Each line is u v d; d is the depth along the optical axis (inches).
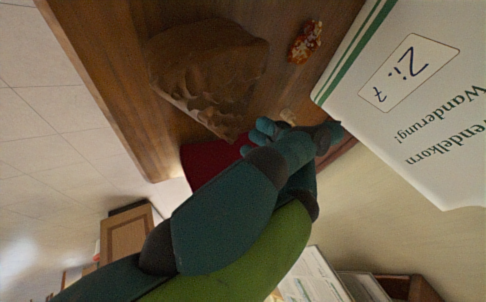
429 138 6.74
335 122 3.53
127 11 3.98
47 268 90.48
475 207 11.16
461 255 12.28
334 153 18.11
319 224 24.66
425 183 7.21
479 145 5.67
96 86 4.91
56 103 32.55
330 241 23.52
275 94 9.53
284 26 6.34
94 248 100.19
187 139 8.91
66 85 31.07
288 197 2.61
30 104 30.72
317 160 20.77
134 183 66.73
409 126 7.20
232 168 2.35
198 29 4.37
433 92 6.26
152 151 8.32
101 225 68.52
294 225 2.24
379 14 6.98
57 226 64.61
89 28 3.90
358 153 17.15
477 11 4.97
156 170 9.80
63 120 35.59
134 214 74.04
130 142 7.19
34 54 26.03
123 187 65.28
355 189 18.37
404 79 6.89
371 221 17.64
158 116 6.82
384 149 8.27
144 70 5.19
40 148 37.91
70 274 116.53
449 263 12.97
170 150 8.95
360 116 8.89
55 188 49.23
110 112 5.73
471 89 5.48
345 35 8.43
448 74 5.82
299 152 2.68
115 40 4.30
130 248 65.82
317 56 8.67
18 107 30.22
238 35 4.20
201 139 9.52
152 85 3.35
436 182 6.90
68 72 29.73
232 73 3.92
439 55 5.88
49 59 27.27
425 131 6.78
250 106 9.29
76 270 115.96
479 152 5.71
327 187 21.72
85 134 40.46
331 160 18.57
